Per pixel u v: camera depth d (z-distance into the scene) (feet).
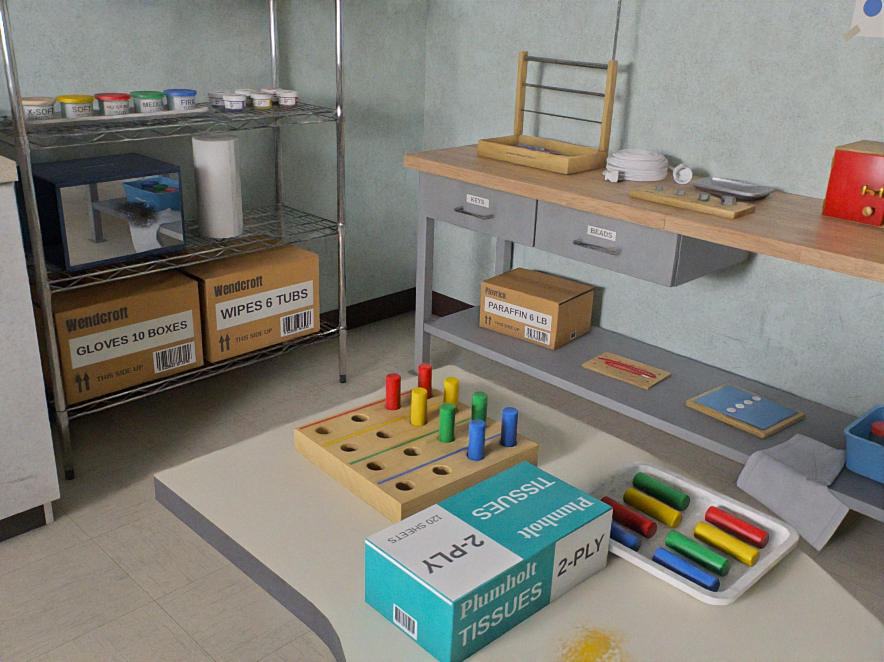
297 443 3.478
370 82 10.309
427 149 11.166
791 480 6.960
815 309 8.072
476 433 3.249
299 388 9.566
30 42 7.608
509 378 9.996
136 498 7.489
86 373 7.632
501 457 3.312
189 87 8.738
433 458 3.288
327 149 10.148
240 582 6.509
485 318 9.584
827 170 7.701
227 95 8.207
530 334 9.249
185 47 8.591
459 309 11.426
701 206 7.157
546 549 2.583
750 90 8.015
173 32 8.464
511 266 10.618
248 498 3.174
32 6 7.540
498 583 2.460
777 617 2.681
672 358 9.027
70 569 6.593
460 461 3.274
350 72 10.065
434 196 9.032
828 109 7.576
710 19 8.125
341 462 3.245
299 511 3.108
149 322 7.914
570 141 9.560
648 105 8.783
